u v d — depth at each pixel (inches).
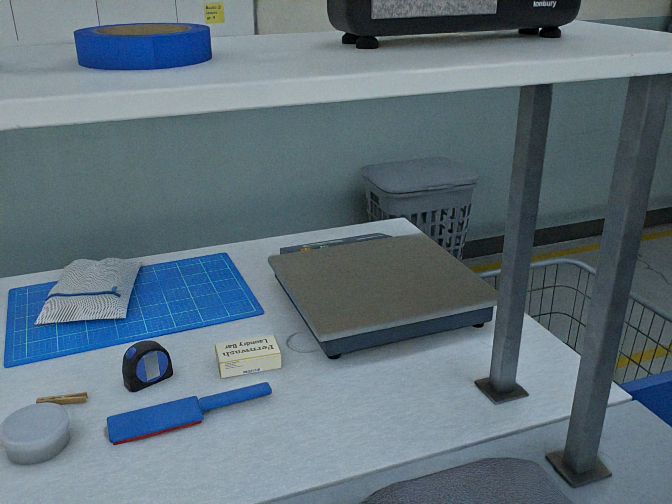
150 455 35.34
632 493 32.65
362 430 37.06
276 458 35.07
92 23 97.17
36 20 94.49
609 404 39.18
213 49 24.68
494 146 131.59
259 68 20.66
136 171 108.48
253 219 119.23
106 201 108.65
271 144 114.91
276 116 113.26
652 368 103.12
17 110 16.74
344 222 126.18
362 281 48.01
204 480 33.65
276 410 38.72
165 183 110.97
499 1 25.00
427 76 20.42
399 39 27.03
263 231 120.87
